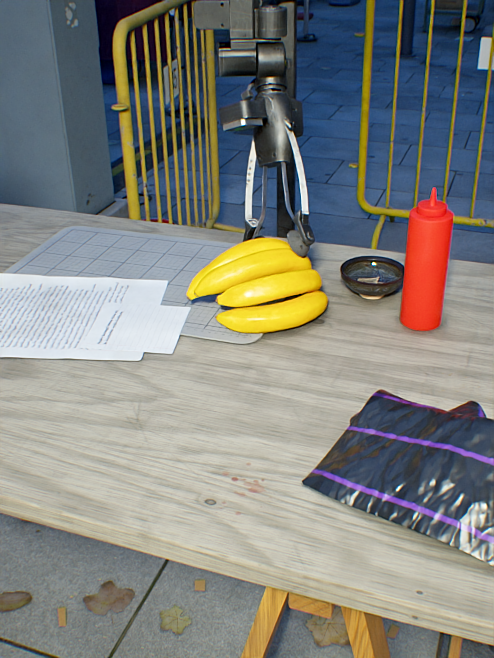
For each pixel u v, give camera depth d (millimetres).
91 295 1108
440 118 4832
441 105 5127
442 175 3863
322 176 3876
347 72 6118
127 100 1882
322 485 742
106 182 3185
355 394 887
